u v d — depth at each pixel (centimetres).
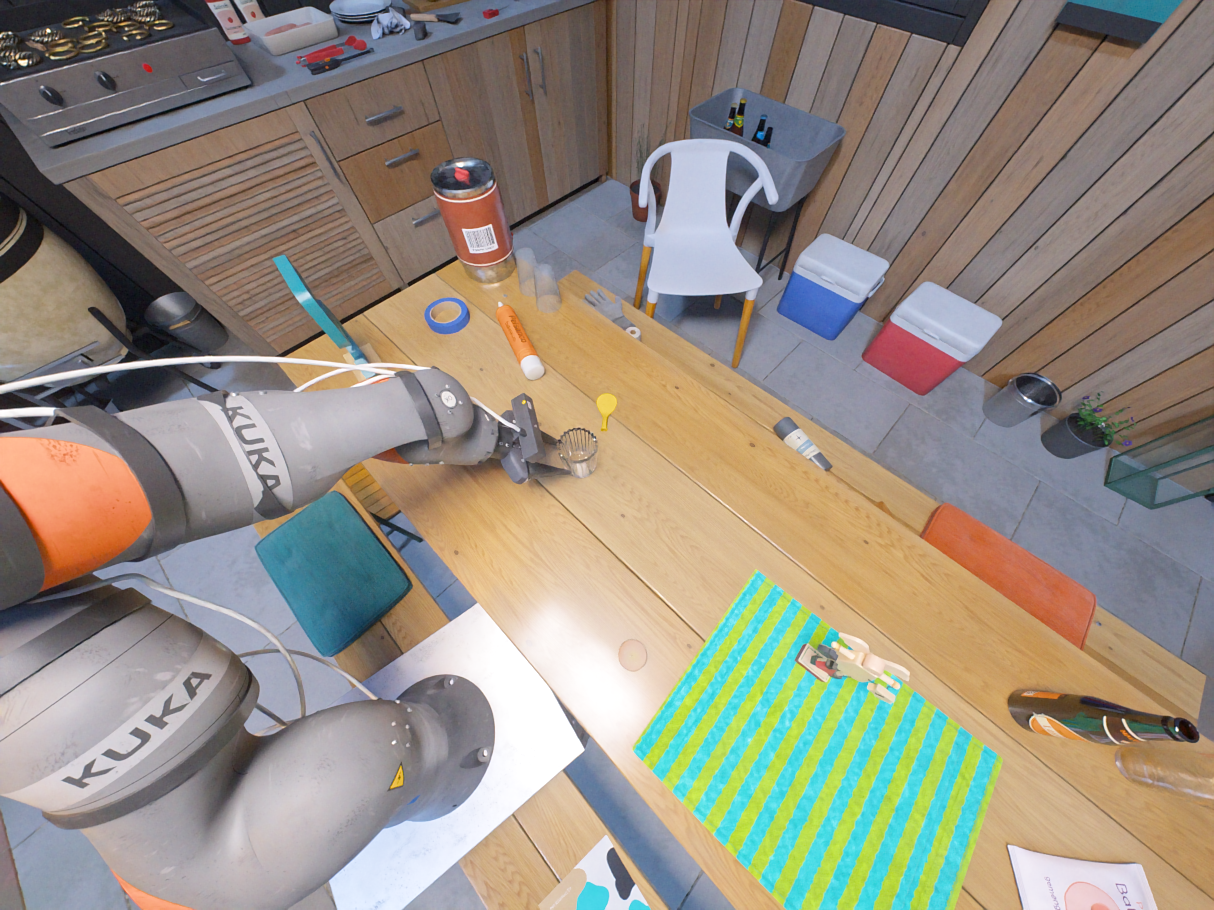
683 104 210.2
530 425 64.9
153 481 30.4
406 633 97.2
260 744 44.2
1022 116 134.8
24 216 115.9
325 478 42.4
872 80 154.5
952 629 70.5
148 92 124.3
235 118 134.8
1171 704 91.1
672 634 69.8
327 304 193.0
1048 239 149.2
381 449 45.4
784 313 213.0
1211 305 132.7
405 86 162.9
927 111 149.7
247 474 36.3
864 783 60.0
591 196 266.3
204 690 34.5
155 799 31.7
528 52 188.0
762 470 85.0
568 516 79.9
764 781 60.0
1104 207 135.1
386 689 81.7
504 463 67.7
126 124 126.9
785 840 56.9
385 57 152.5
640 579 75.0
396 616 99.0
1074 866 54.8
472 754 73.3
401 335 102.6
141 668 31.5
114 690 29.9
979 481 169.3
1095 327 155.7
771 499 81.9
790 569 75.2
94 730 28.9
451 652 85.0
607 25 211.1
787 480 83.9
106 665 30.2
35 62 112.4
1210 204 120.6
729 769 60.7
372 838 44.1
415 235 202.7
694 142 152.2
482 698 79.7
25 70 111.1
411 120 171.5
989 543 104.8
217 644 38.0
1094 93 122.2
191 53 125.6
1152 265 136.0
